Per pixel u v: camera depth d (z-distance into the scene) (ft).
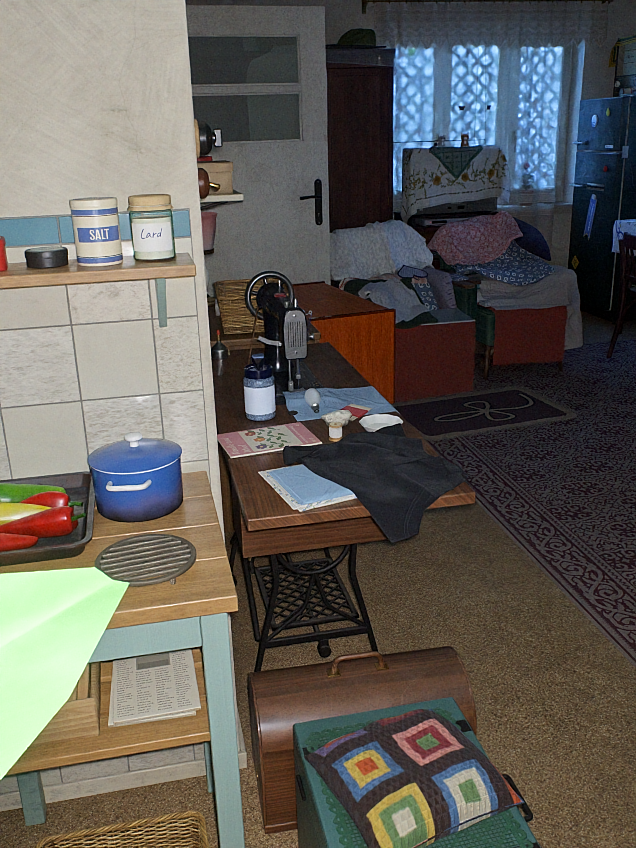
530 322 15.622
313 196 14.184
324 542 6.232
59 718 4.426
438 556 9.529
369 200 17.779
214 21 13.025
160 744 4.481
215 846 5.762
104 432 5.350
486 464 11.999
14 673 0.413
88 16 4.594
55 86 4.673
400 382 14.724
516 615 8.342
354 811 4.374
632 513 10.370
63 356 5.137
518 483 11.335
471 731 5.136
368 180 17.635
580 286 20.681
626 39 19.139
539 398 14.718
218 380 7.642
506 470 11.770
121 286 5.076
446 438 12.998
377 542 9.895
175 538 4.500
